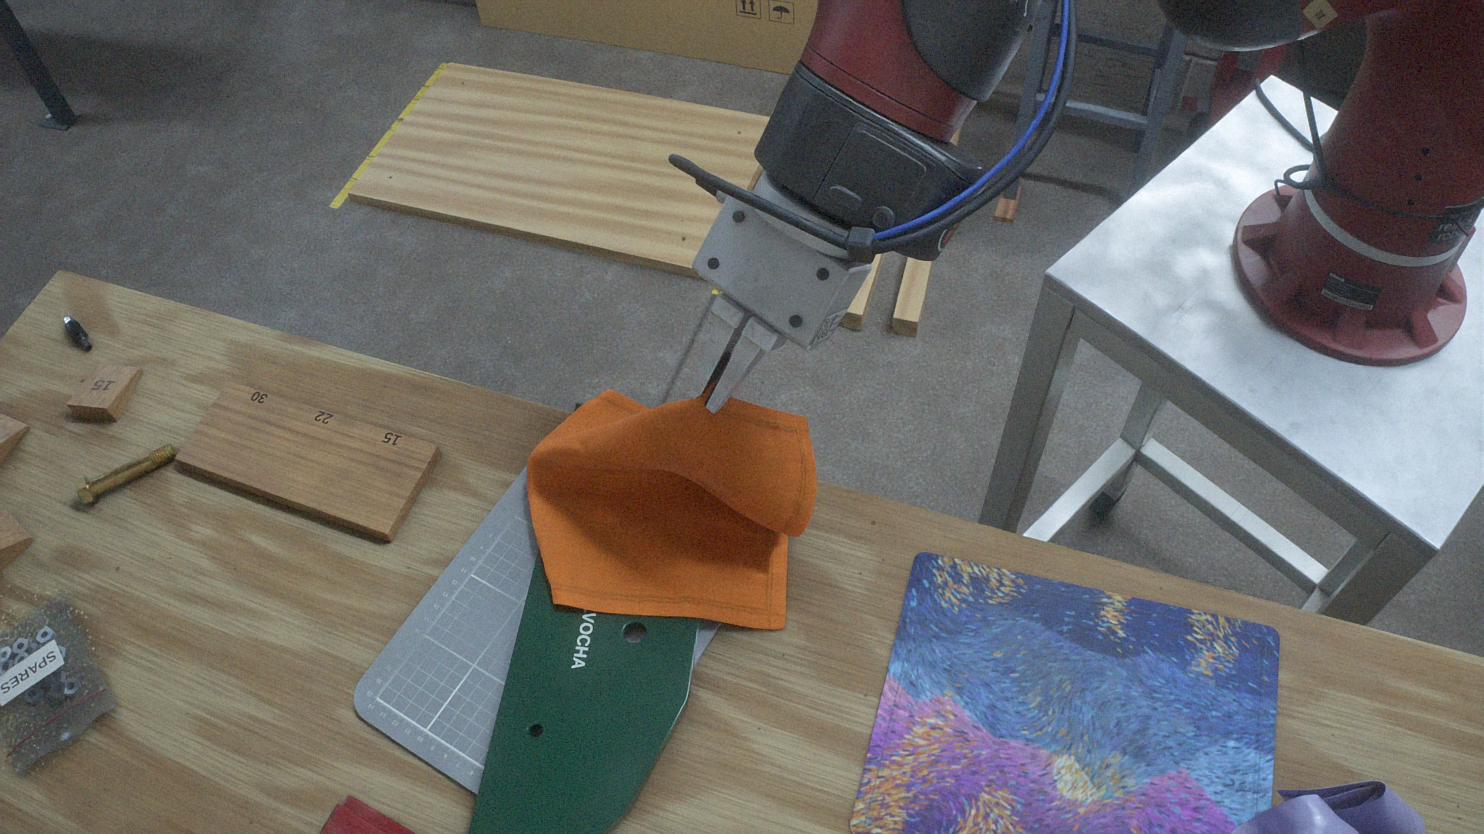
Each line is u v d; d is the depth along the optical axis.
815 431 1.841
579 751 0.619
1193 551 1.659
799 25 2.273
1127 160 2.174
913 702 0.640
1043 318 0.951
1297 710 0.616
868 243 0.498
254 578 0.720
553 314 2.030
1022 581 0.680
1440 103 0.696
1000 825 0.593
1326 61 1.999
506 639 0.680
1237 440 0.846
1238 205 0.944
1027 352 0.998
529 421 0.780
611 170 2.207
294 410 0.786
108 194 2.346
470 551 0.718
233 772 0.640
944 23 0.461
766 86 2.374
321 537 0.736
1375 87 0.735
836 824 0.603
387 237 2.183
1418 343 0.827
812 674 0.657
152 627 0.702
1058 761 0.612
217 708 0.666
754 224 0.547
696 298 2.029
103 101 2.561
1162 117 1.833
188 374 0.830
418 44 2.567
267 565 0.725
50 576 0.730
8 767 0.647
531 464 0.720
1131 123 1.871
